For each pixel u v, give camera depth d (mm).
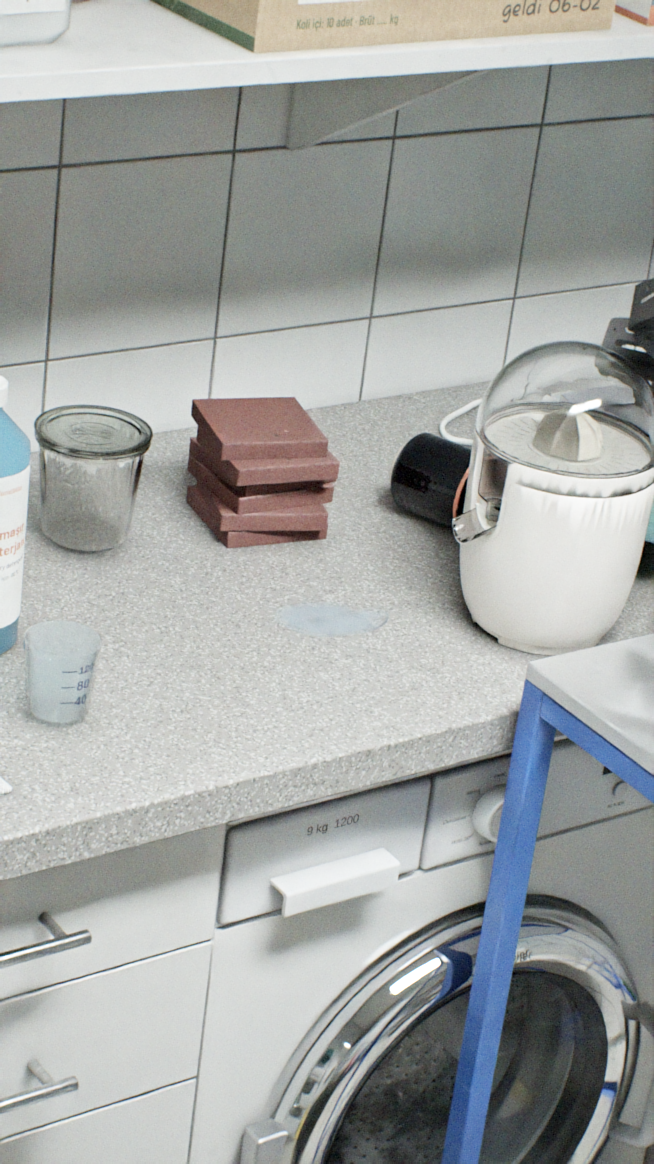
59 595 2259
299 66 2109
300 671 2185
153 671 2154
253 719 2100
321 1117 2263
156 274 2538
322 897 2159
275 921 2184
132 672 2148
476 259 2775
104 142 2435
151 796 1974
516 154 2742
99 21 2132
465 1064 2302
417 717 2136
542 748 2147
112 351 2551
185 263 2552
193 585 2307
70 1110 2125
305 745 2072
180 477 2516
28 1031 2057
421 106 2638
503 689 2198
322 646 2231
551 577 2206
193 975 2139
